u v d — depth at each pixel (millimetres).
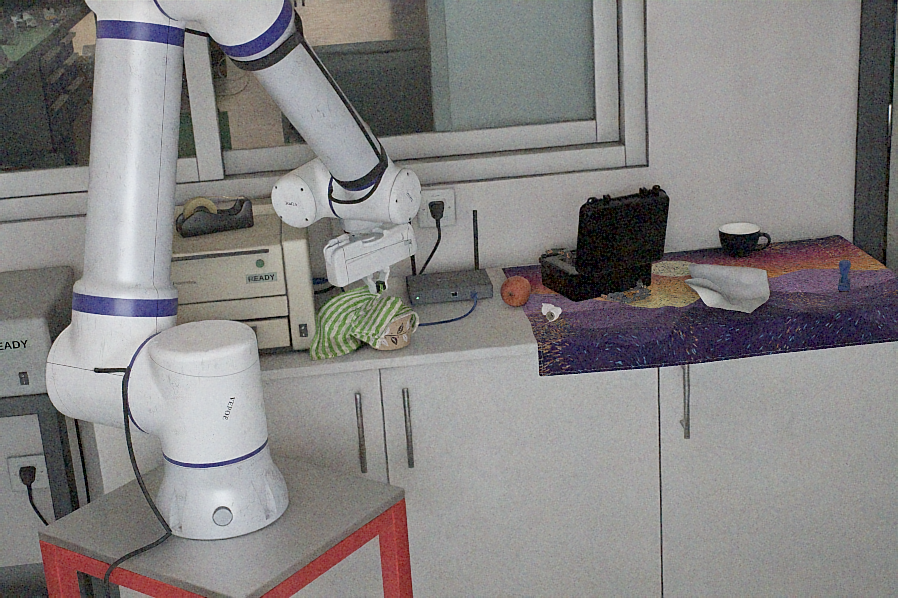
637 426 2809
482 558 2864
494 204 3178
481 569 2872
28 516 3290
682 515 2885
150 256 2080
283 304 2705
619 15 3124
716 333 2742
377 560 2838
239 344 1990
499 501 2828
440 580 2869
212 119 3069
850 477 2901
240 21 2016
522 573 2886
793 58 3150
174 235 2798
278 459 2277
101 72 2057
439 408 2748
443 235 3188
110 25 2043
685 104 3155
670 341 2732
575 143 3221
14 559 3321
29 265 3102
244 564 1952
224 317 2700
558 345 2716
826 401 2839
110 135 2052
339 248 2625
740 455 2856
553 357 2718
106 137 2055
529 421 2779
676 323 2760
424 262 3203
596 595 2922
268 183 3124
